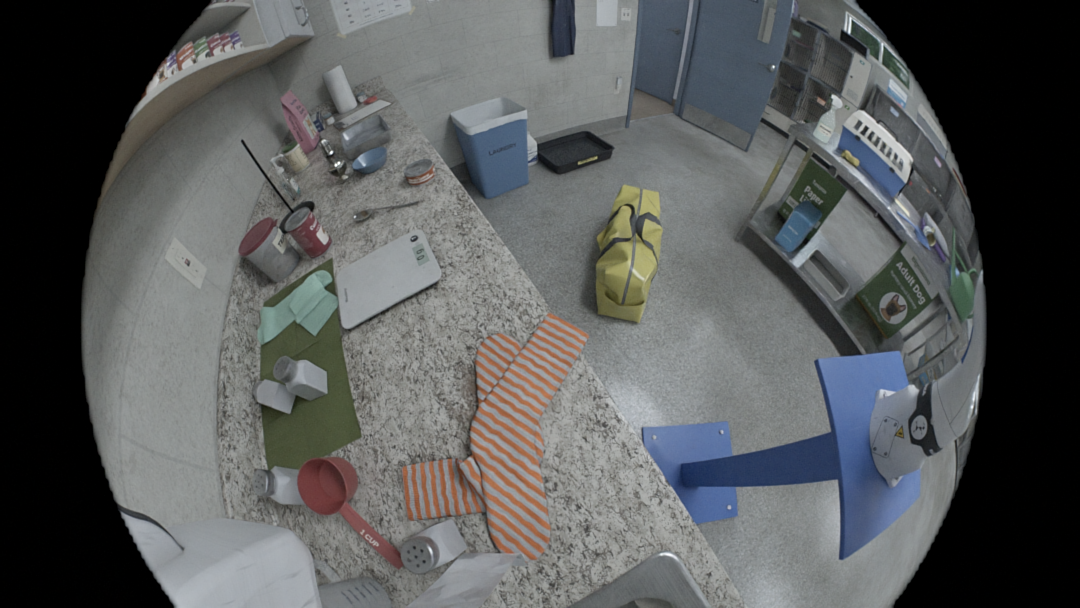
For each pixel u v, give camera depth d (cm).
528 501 33.1
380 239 60.4
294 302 51.0
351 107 124.6
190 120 29.9
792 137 98.6
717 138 248.4
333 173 73.2
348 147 92.7
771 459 55.5
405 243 56.1
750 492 100.2
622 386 131.5
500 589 28.3
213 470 25.6
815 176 119.1
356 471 36.4
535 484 34.0
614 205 155.1
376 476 36.1
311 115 121.3
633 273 122.5
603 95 215.1
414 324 48.3
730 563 86.1
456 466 35.7
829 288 120.7
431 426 39.5
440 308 49.5
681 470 109.1
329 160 70.1
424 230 60.2
